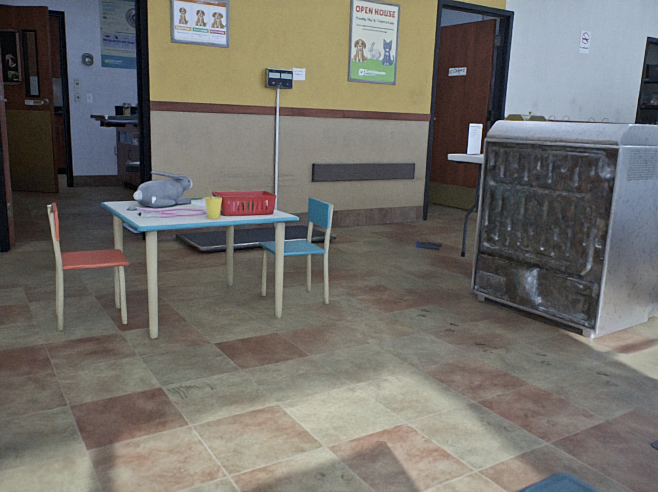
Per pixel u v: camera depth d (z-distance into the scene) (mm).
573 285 2763
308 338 2594
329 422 1881
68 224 4985
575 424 1925
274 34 4662
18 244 4184
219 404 1972
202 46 4382
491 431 1862
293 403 1997
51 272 3496
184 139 4445
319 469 1626
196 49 4363
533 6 6098
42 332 2550
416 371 2291
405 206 5713
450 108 6711
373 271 3795
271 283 3434
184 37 4295
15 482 1521
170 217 2584
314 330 2695
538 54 6274
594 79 6842
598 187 2613
